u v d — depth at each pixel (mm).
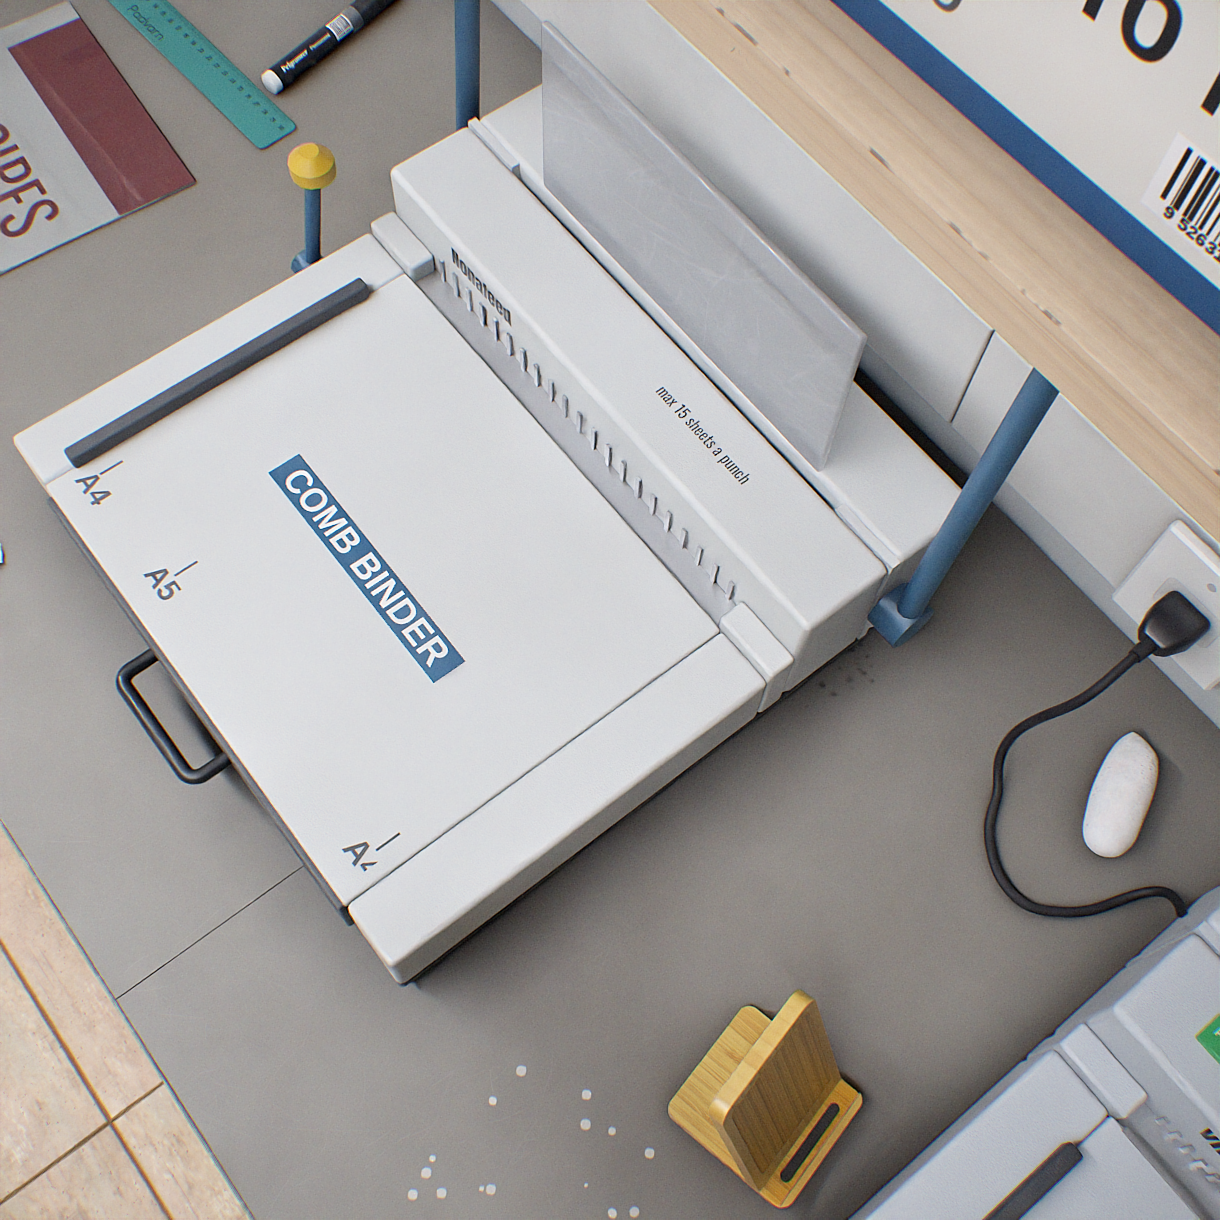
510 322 873
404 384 883
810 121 493
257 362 884
